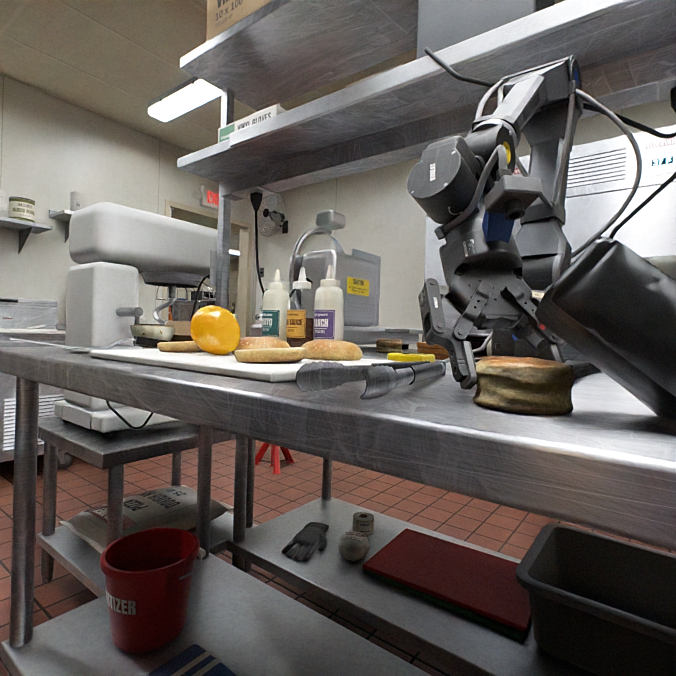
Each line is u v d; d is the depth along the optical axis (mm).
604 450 233
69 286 1475
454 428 282
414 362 566
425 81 799
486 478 267
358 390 436
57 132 3403
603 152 2269
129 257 1432
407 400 382
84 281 1404
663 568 1082
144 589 908
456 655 950
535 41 681
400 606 1113
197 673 849
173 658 884
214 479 2700
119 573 897
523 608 1080
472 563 1285
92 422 1355
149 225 1476
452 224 429
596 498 231
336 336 942
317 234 1389
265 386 444
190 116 3638
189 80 3091
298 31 1107
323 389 419
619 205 2221
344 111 917
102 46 2756
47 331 2642
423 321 402
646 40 671
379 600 1135
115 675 866
